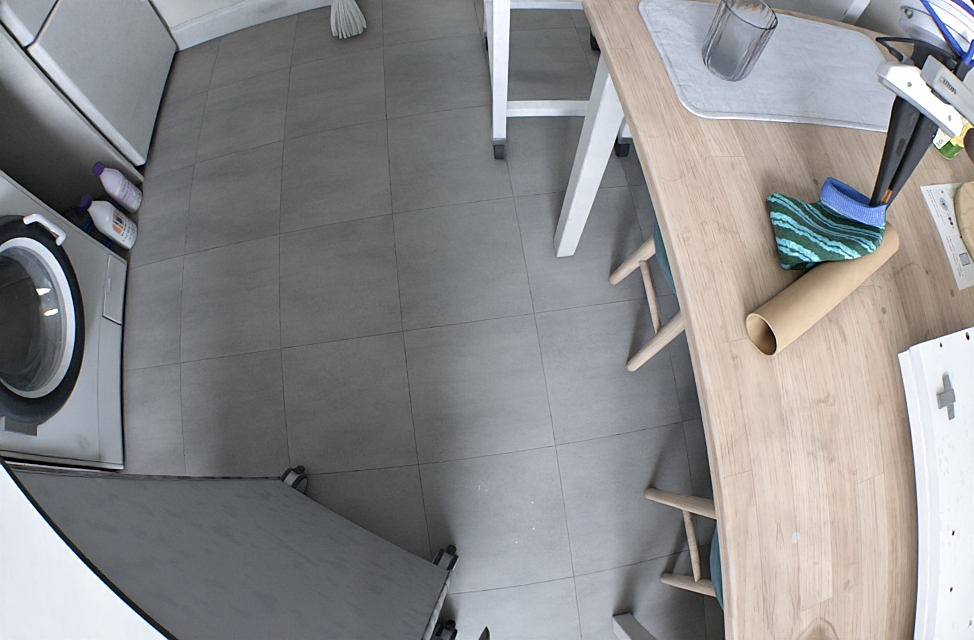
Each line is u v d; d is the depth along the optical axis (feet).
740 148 1.595
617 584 3.475
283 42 4.837
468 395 3.859
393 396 3.862
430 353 3.941
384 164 4.367
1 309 3.223
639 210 4.228
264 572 1.719
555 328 3.978
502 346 3.948
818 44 1.753
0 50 2.056
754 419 1.363
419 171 4.341
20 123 2.882
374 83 4.617
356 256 4.149
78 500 1.242
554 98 4.534
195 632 1.032
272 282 4.107
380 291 4.070
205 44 4.921
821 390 1.378
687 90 1.644
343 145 4.431
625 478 3.683
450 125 4.462
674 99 1.645
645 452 3.728
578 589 3.475
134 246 4.238
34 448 2.513
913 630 1.126
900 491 1.277
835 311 1.442
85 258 3.427
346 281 4.096
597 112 2.335
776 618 1.201
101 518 1.257
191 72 4.803
